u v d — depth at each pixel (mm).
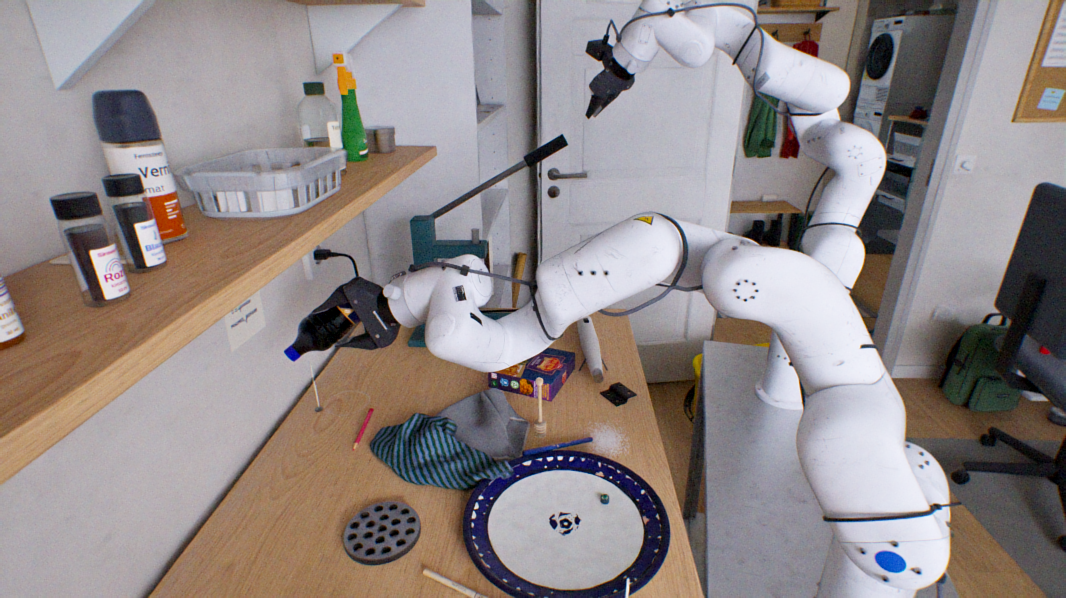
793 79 981
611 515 744
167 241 579
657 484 812
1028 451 2073
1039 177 2358
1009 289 1906
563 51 2087
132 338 380
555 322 677
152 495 684
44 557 540
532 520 738
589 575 658
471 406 984
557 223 2348
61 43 528
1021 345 1956
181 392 735
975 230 2460
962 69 2202
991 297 2579
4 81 497
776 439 1140
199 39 766
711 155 2315
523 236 2575
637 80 2166
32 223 525
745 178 4324
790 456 1091
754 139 4061
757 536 909
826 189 1095
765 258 561
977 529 1876
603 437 914
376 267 1466
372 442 891
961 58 2199
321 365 1171
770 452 1103
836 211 1078
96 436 600
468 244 1182
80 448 580
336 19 1089
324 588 658
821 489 562
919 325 2652
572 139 2225
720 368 1405
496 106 1942
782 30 3889
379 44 1250
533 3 2193
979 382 2408
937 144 2334
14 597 511
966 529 1876
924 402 2569
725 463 1074
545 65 2098
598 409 989
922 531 522
